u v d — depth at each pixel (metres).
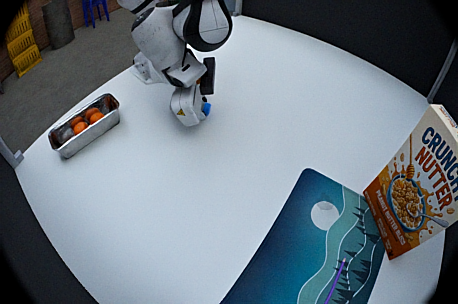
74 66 2.271
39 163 0.507
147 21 0.382
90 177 0.500
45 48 2.858
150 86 0.738
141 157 0.550
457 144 0.219
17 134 1.520
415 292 0.317
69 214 0.428
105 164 0.528
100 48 2.552
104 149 0.558
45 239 0.354
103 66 2.220
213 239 0.433
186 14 0.375
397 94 0.845
